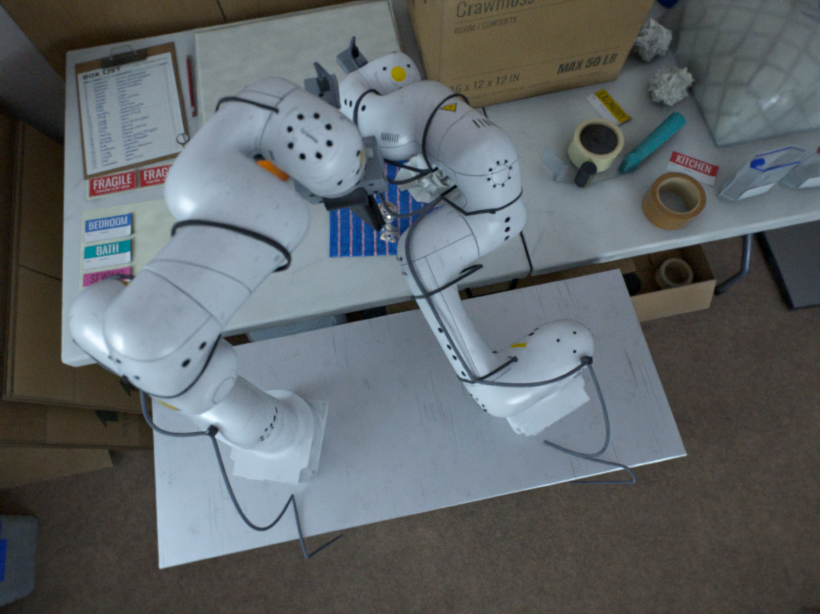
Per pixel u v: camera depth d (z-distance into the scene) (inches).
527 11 36.97
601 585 59.36
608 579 59.54
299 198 18.39
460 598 59.33
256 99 18.58
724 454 63.52
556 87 45.31
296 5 51.94
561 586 59.44
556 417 33.02
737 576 59.28
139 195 43.80
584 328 26.75
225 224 16.72
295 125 18.49
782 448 63.56
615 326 37.85
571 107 45.45
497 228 25.16
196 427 36.35
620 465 34.57
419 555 60.86
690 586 59.09
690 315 69.23
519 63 41.62
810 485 62.14
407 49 47.99
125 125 45.89
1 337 46.26
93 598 60.35
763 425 64.48
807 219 42.41
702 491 62.25
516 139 44.56
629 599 58.84
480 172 22.96
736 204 42.02
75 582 60.94
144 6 49.09
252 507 34.57
